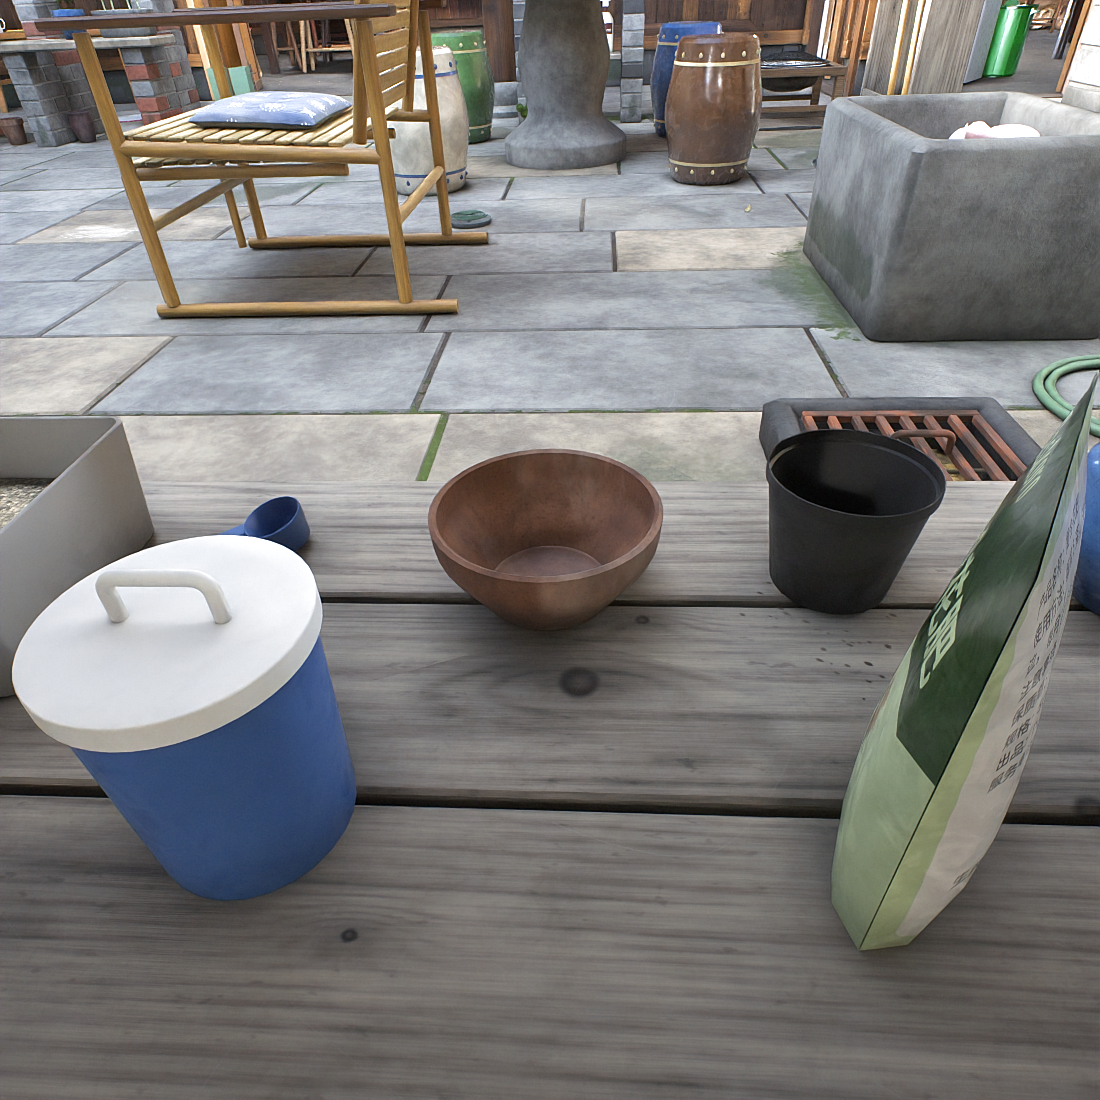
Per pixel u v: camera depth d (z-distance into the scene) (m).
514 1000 0.352
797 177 2.748
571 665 0.523
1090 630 0.532
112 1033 0.347
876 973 0.356
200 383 1.473
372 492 0.712
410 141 2.572
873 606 0.556
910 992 0.349
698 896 0.388
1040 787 0.432
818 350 1.505
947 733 0.270
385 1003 0.353
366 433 1.283
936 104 1.770
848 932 0.371
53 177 3.273
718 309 1.698
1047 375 1.350
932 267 1.418
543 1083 0.325
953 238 1.385
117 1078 0.332
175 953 0.375
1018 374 1.376
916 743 0.289
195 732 0.306
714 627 0.548
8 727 0.496
